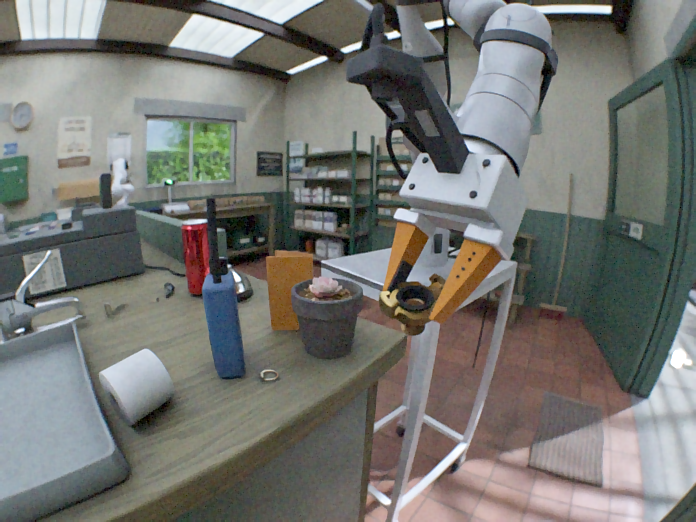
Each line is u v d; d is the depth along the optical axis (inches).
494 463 38.78
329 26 108.71
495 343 32.33
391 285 9.40
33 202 72.57
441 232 27.26
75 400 7.62
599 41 64.16
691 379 41.17
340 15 99.24
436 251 27.60
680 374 45.21
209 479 6.80
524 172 97.67
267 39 116.42
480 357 73.01
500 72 8.05
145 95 104.74
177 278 24.21
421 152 10.01
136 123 105.36
